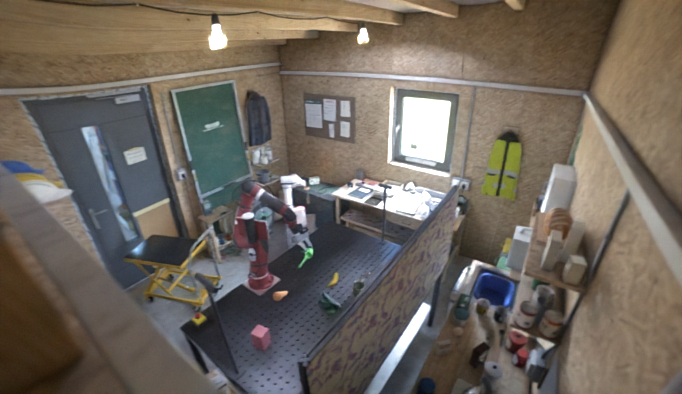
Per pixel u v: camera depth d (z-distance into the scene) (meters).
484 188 3.329
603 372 0.749
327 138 4.411
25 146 2.314
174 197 3.626
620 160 0.960
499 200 3.339
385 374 2.228
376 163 4.113
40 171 2.278
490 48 2.818
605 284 0.906
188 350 2.648
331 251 2.746
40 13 1.364
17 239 0.648
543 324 1.208
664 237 0.563
